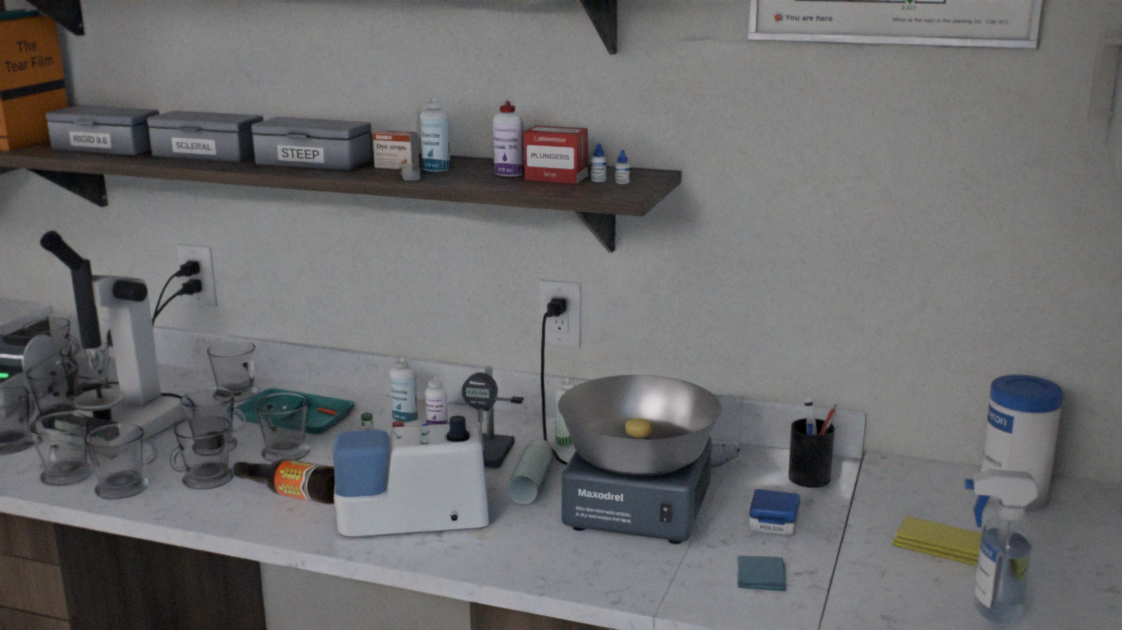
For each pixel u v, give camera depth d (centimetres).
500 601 170.7
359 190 198.4
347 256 231.8
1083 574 170.6
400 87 216.7
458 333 229.1
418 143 219.1
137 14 230.1
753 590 169.2
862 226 197.2
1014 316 193.7
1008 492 155.3
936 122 188.2
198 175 208.0
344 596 259.4
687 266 209.5
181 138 215.4
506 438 213.4
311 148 206.6
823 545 180.7
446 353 231.4
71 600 207.7
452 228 222.3
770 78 194.5
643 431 184.2
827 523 187.0
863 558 175.1
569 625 173.0
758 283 206.2
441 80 213.7
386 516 182.9
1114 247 185.4
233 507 193.4
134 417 217.4
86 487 200.4
